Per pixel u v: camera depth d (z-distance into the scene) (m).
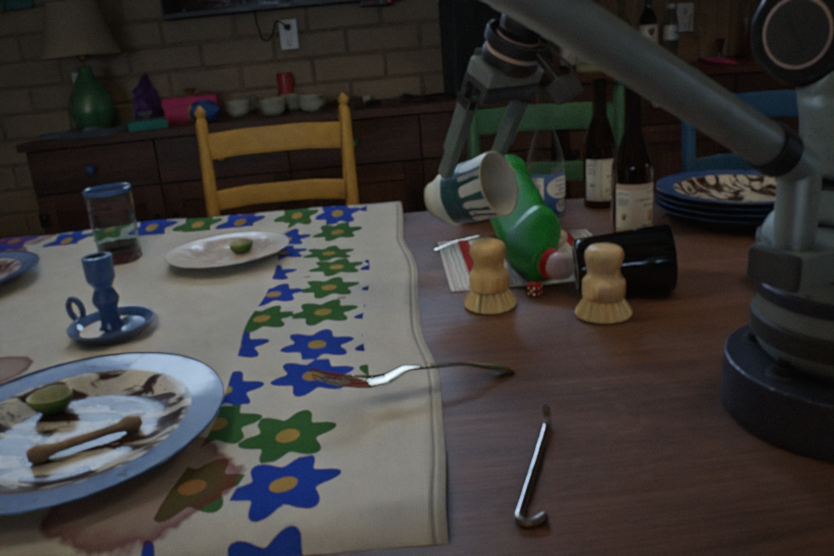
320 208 1.298
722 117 0.369
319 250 1.113
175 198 2.500
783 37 0.471
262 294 0.932
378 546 0.441
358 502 0.474
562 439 0.543
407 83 2.856
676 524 0.437
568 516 0.455
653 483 0.479
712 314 0.748
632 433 0.542
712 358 0.650
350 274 0.982
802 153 0.394
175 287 0.993
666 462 0.501
